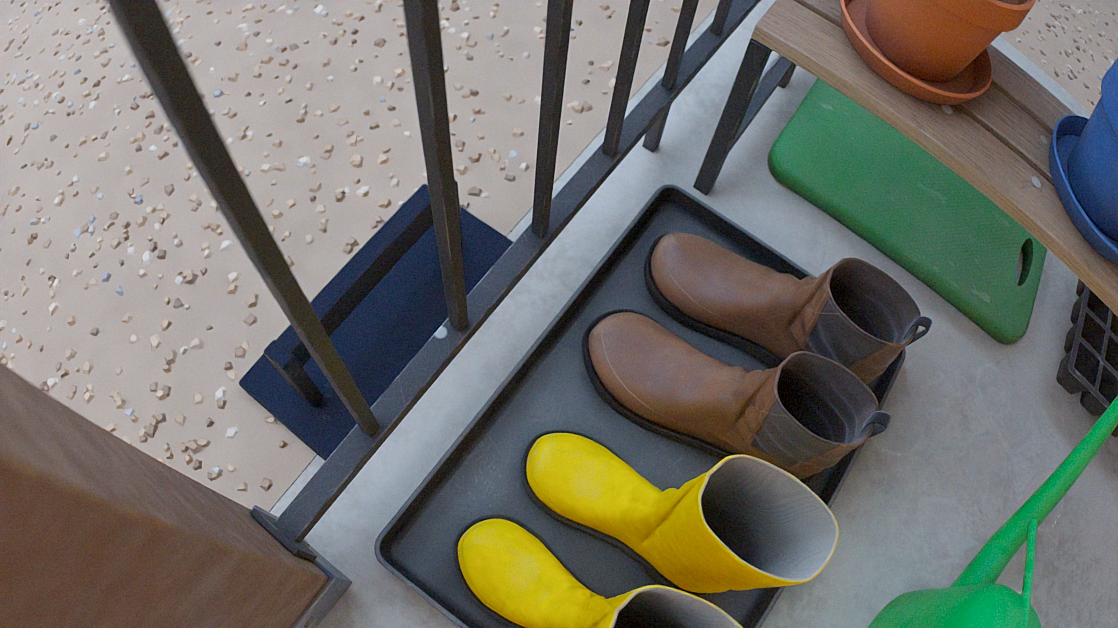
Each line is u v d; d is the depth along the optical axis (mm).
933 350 733
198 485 447
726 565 422
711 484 494
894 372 690
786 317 641
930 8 467
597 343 678
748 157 827
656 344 669
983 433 694
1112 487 664
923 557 641
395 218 768
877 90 544
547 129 509
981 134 534
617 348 668
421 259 749
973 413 704
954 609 483
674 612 466
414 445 682
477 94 857
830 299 567
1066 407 707
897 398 710
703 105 858
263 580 423
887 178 791
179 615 337
